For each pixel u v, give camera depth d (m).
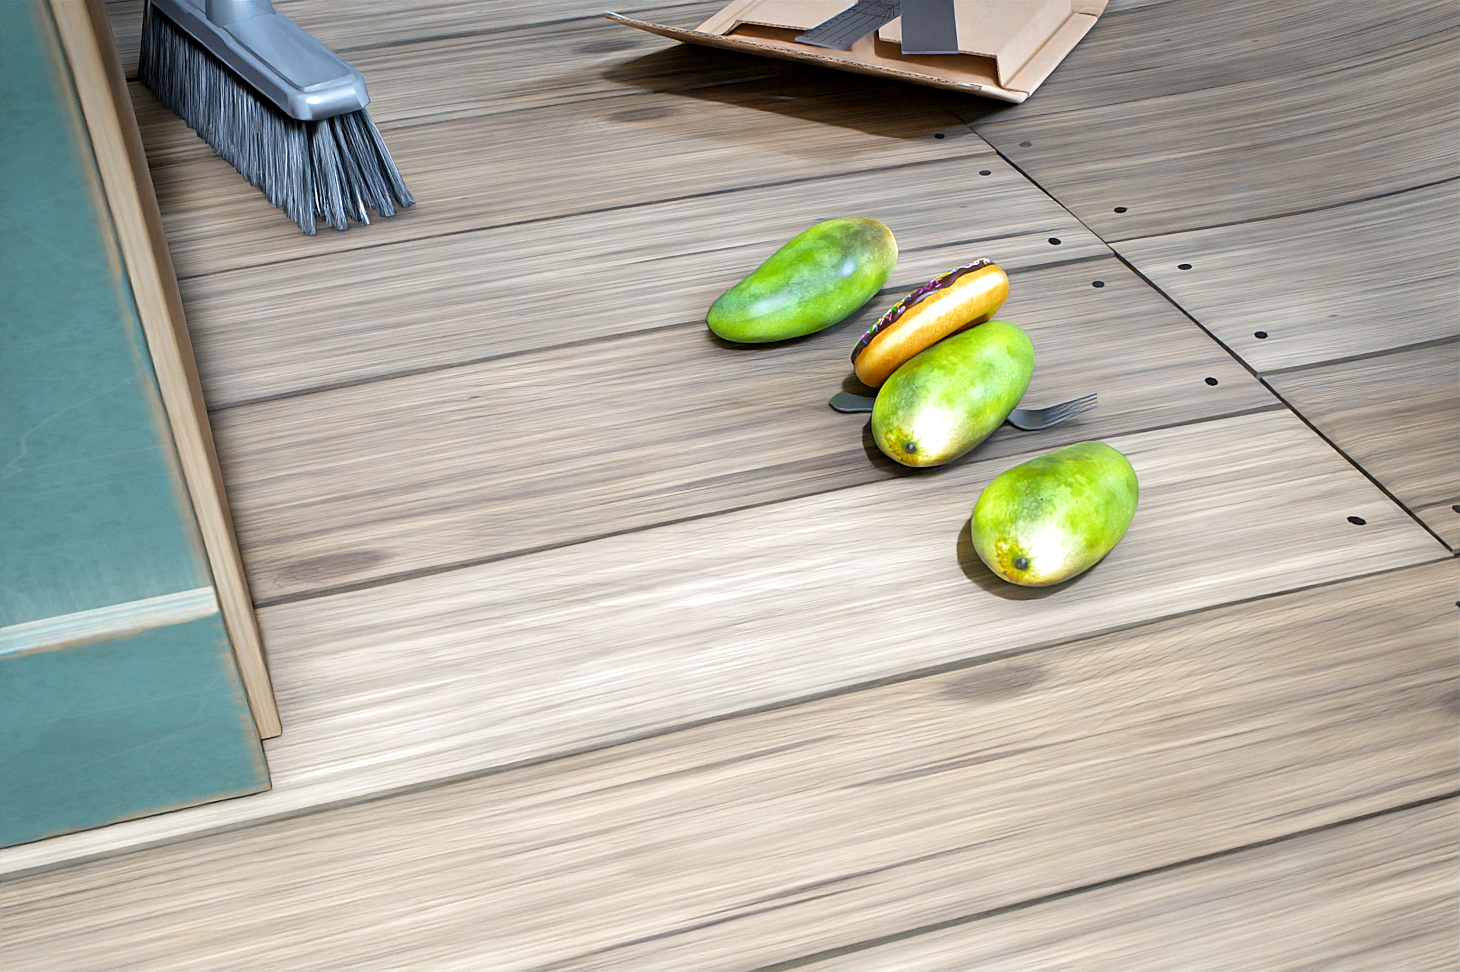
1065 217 1.071
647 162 1.145
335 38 1.337
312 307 1.008
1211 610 0.776
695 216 1.084
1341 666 0.744
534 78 1.264
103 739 0.650
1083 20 1.307
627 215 1.087
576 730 0.726
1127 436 0.885
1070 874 0.658
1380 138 1.144
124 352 0.540
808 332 0.948
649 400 0.920
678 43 1.310
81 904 0.661
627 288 1.014
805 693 0.741
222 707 0.655
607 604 0.790
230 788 0.693
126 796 0.678
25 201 0.490
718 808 0.691
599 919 0.648
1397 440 0.876
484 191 1.118
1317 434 0.889
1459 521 0.823
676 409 0.913
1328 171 1.113
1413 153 1.124
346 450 0.893
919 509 0.839
